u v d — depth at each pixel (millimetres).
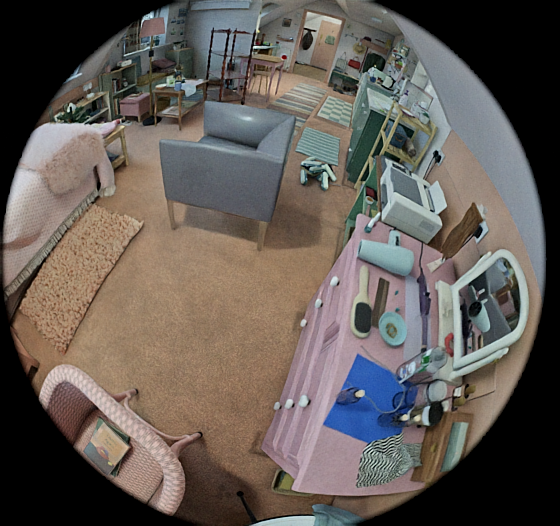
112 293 1325
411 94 2008
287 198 2087
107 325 1204
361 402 526
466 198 908
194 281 1499
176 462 440
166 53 2891
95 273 1344
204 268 1565
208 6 2371
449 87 705
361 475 404
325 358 685
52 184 1063
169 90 2134
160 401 1049
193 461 891
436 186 1068
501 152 469
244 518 713
